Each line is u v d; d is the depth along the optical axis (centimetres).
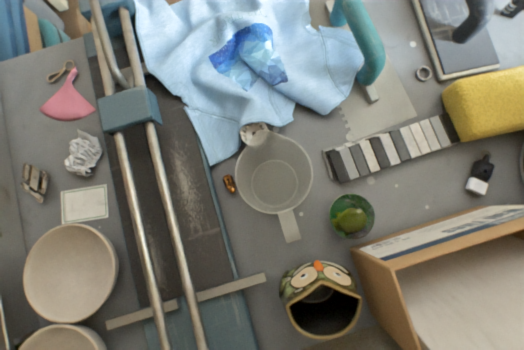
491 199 42.2
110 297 41.9
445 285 31.6
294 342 40.1
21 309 39.7
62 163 45.4
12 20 90.0
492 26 46.5
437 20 45.1
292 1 47.0
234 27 43.1
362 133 44.4
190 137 42.6
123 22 40.0
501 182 42.6
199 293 38.0
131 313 37.9
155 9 45.3
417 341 25.7
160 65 41.3
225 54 44.4
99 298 38.8
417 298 31.0
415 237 35.1
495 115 39.0
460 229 32.2
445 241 29.4
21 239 43.2
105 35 36.5
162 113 43.3
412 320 28.2
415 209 42.4
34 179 43.5
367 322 40.2
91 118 46.4
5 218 41.7
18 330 38.4
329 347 44.1
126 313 38.7
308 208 43.0
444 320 27.0
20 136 46.4
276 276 41.6
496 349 22.6
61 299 38.9
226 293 39.3
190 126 42.8
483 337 24.0
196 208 40.9
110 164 42.4
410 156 42.0
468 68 43.7
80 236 40.8
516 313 25.3
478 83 39.8
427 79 44.8
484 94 39.5
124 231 40.7
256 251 42.3
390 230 42.1
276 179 43.8
